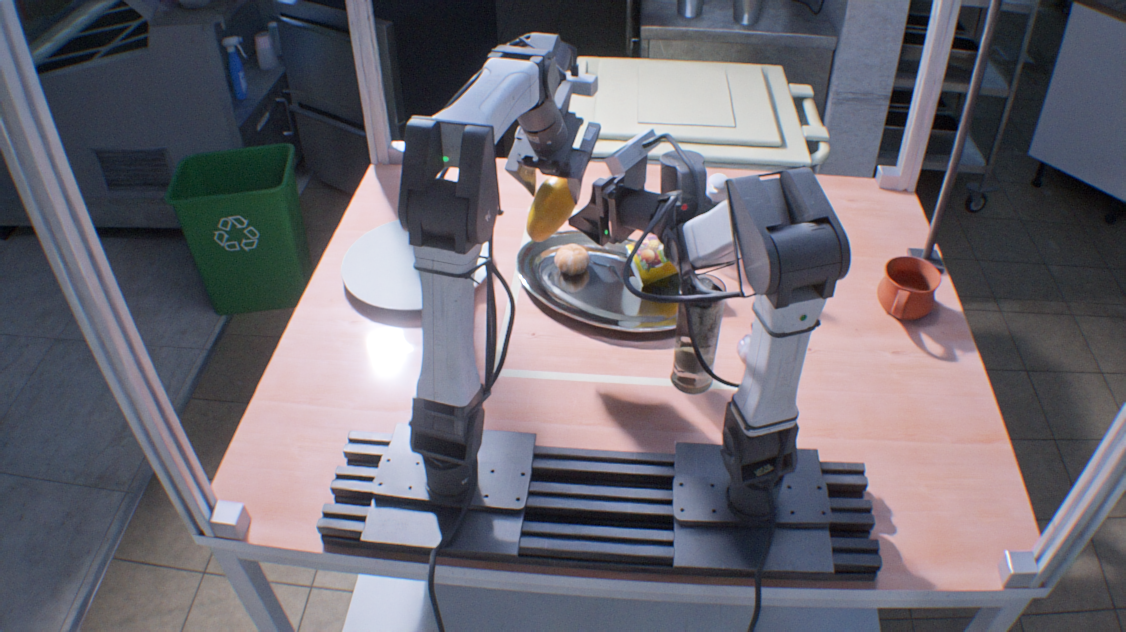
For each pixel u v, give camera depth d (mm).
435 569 1030
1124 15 2721
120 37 2943
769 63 2289
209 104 2668
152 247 3091
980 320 2724
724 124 1820
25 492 2179
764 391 885
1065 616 1854
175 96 2653
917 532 1042
